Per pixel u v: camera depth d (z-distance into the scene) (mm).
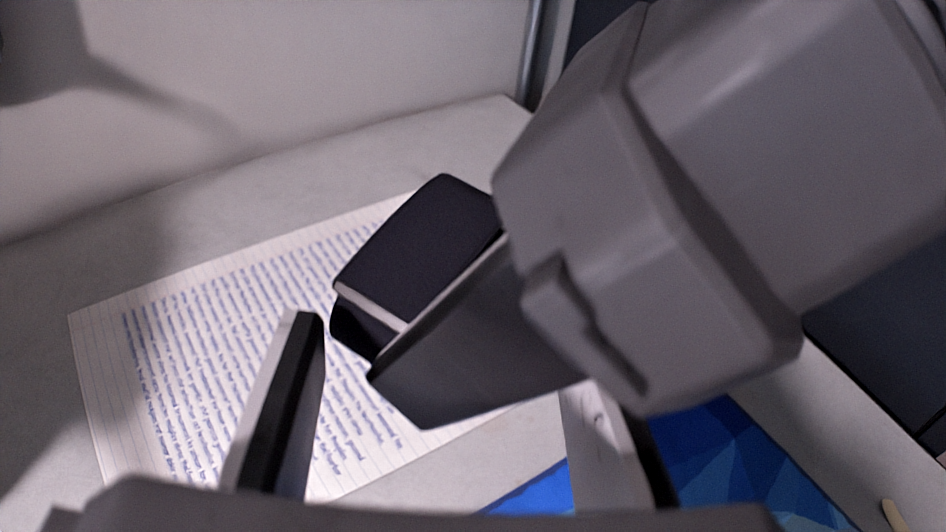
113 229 427
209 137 484
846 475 323
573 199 77
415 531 68
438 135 566
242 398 333
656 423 349
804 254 80
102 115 408
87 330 351
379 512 69
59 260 395
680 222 68
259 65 471
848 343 440
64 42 352
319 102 531
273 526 65
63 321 354
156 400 322
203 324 370
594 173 75
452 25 563
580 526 71
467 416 125
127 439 299
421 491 305
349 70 529
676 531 71
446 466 318
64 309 362
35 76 352
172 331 362
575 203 77
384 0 502
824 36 63
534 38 608
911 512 301
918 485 316
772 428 351
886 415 361
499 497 307
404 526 68
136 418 311
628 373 79
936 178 66
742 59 70
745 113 73
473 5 561
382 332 137
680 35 79
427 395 125
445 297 114
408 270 137
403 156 534
